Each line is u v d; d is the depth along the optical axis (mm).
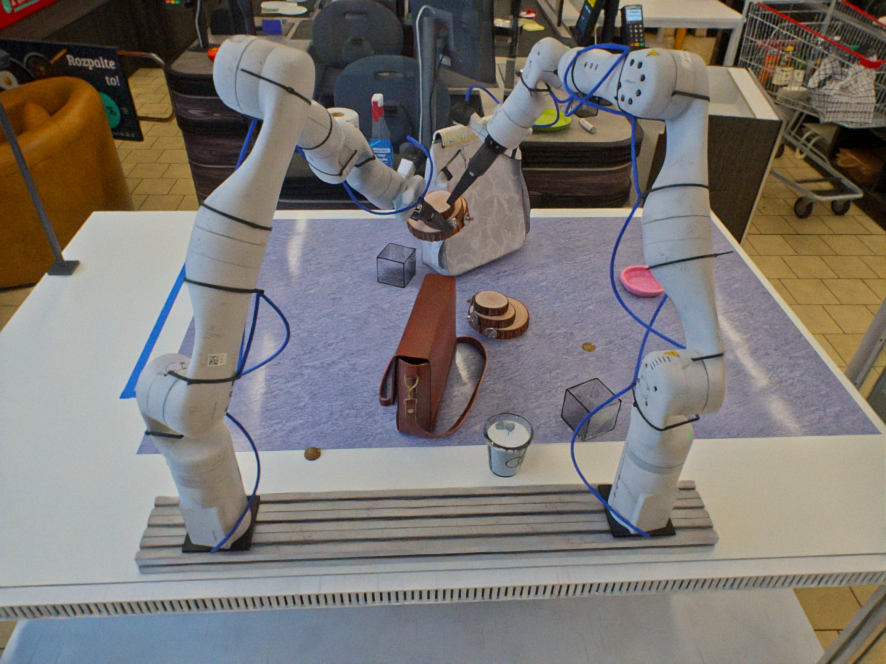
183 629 1513
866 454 1256
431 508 1086
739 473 1212
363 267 1738
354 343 1485
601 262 1785
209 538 1000
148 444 1233
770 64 3723
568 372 1423
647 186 3165
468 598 1048
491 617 1553
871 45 3707
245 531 1036
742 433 1291
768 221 3664
